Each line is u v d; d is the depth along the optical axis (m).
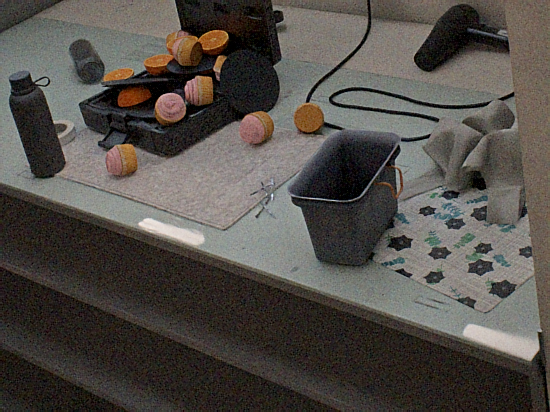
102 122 2.238
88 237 2.420
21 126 2.099
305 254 1.741
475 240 1.685
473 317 1.523
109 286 2.229
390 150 1.762
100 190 2.062
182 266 2.245
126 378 2.399
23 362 2.991
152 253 2.312
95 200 2.030
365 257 1.676
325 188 1.744
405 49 2.386
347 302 1.618
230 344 1.985
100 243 2.388
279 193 1.928
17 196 2.175
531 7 1.196
